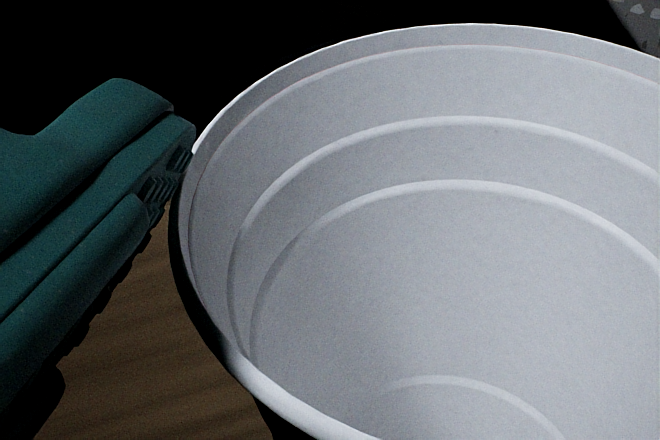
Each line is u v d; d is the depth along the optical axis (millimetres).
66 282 55
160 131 78
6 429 70
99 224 62
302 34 1064
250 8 1059
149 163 72
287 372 137
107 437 340
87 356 328
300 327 139
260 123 116
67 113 73
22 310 51
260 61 1081
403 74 127
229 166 111
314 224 132
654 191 120
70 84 1114
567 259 139
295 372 141
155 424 336
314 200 130
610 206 128
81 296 56
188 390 329
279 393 76
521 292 149
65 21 1085
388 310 155
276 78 116
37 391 74
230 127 111
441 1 1035
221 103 952
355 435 72
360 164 132
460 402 174
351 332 154
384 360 164
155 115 79
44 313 52
